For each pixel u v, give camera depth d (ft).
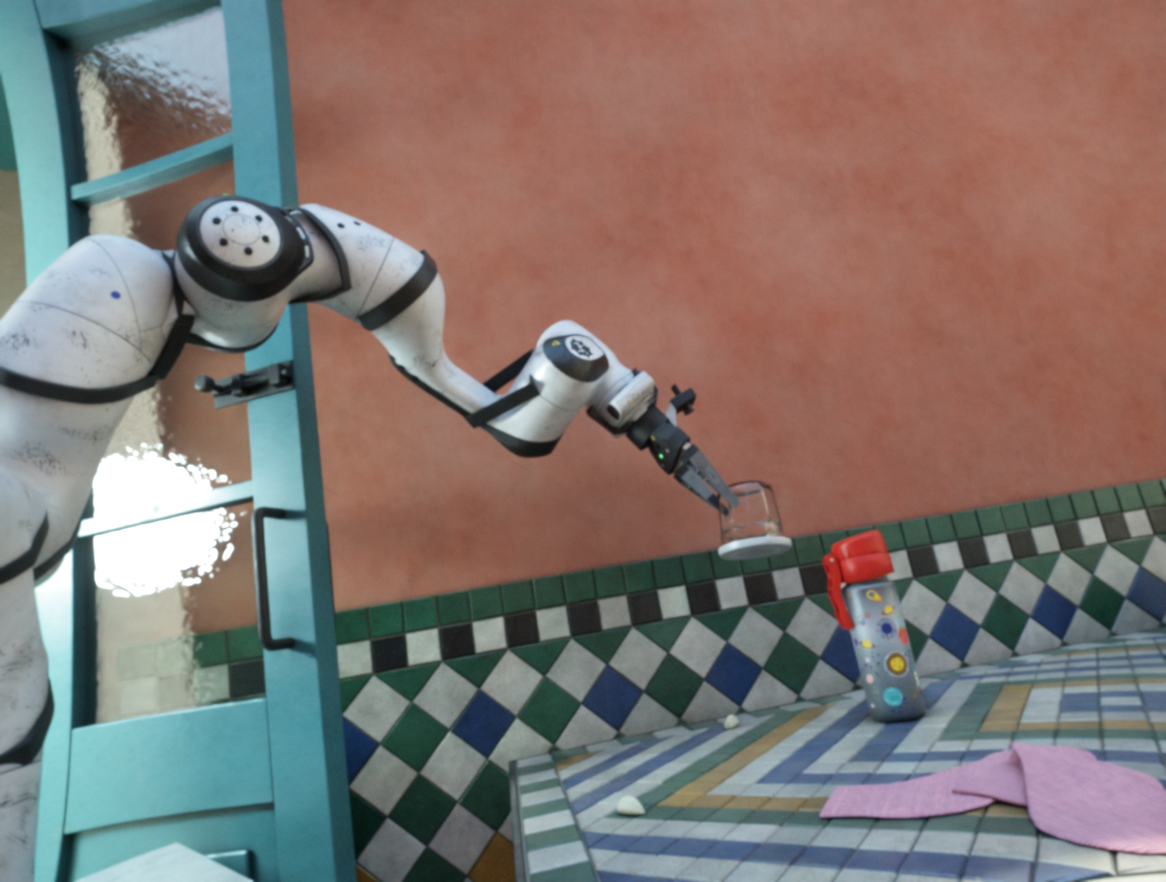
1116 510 4.089
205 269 2.037
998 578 3.878
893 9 4.777
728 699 3.514
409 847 3.157
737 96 4.414
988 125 4.659
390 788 3.202
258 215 2.097
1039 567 3.933
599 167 4.148
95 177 3.693
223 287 2.083
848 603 2.772
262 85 3.208
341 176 3.896
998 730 2.269
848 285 4.206
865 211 4.349
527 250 3.956
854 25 4.694
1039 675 3.024
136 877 2.246
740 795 2.066
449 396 2.863
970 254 4.390
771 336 4.053
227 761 2.685
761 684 3.555
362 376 3.650
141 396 3.467
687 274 4.068
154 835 2.751
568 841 1.906
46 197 3.422
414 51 4.152
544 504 3.630
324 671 2.683
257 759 2.655
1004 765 1.841
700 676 3.523
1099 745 1.957
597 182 4.123
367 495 3.512
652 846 1.754
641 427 3.053
